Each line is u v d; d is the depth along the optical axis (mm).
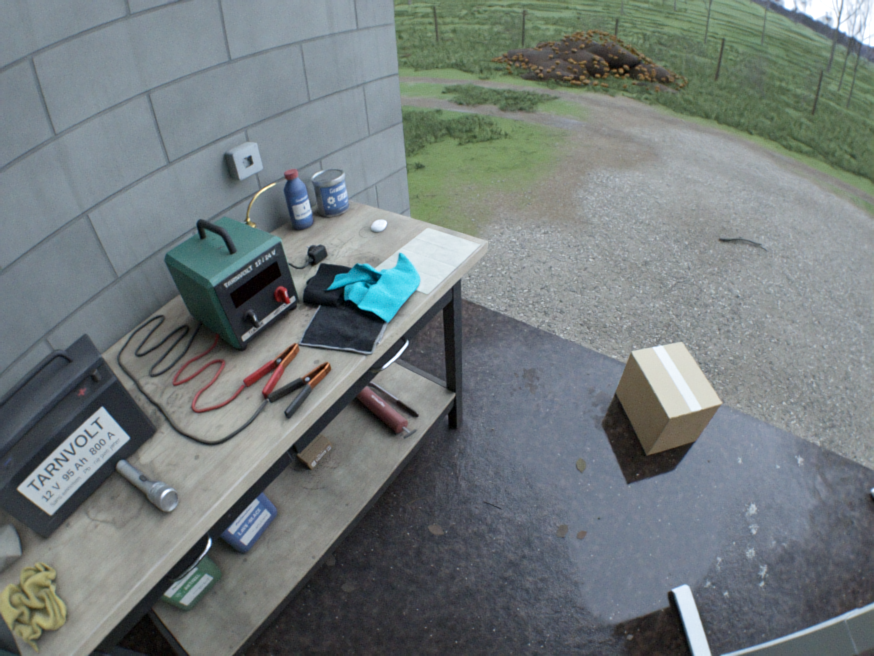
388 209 1757
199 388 815
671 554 1262
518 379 1909
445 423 1753
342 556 1341
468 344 2082
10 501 448
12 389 510
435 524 1430
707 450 1558
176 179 941
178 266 816
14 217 600
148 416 758
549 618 1154
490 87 6143
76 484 575
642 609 1133
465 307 2283
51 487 526
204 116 933
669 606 1123
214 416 763
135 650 981
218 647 881
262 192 1200
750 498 1365
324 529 1183
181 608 918
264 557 1106
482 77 6824
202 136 954
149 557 540
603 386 1852
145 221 909
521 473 1566
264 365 831
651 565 1244
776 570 1122
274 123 1131
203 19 794
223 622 941
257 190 1181
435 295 1030
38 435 513
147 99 779
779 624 967
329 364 833
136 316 973
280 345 903
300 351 888
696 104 5932
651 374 1547
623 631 1087
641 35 14809
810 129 5938
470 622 1164
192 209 1018
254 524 1109
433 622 1168
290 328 942
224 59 902
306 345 896
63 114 616
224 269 781
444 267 1087
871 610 396
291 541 1150
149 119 808
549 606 1185
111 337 921
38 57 504
